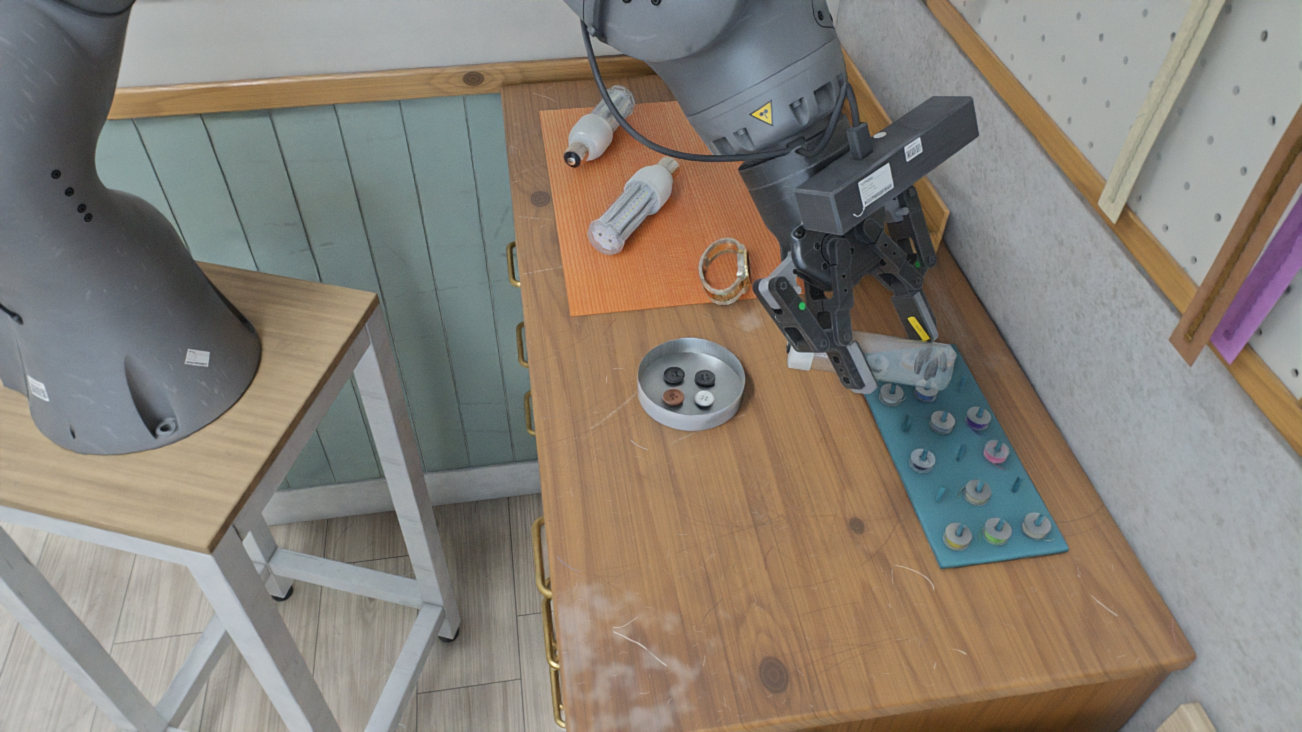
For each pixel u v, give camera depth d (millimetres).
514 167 1132
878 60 1181
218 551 913
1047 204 840
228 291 1148
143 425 957
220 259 1426
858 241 606
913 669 685
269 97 1243
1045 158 836
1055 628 709
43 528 959
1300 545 597
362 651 1705
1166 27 640
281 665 1081
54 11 764
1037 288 871
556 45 1269
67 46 766
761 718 658
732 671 682
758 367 900
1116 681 724
